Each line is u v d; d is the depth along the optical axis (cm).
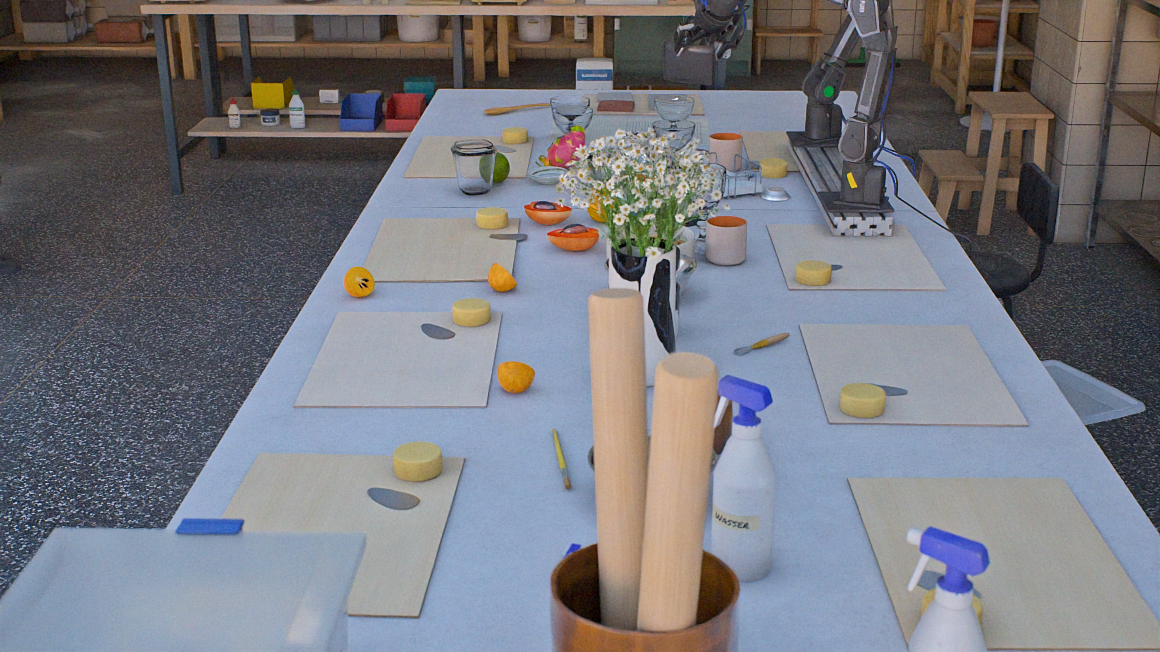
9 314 471.3
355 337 239.5
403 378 223.3
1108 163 526.7
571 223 301.2
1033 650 154.6
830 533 178.4
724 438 197.7
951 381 221.8
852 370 225.9
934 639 130.5
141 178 629.2
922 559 131.0
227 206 588.3
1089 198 531.8
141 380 419.9
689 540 116.7
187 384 417.1
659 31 825.1
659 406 111.6
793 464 196.2
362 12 570.5
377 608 161.8
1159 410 398.9
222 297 486.2
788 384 221.8
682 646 121.2
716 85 580.6
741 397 161.8
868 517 181.4
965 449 200.4
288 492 188.0
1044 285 496.1
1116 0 505.1
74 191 609.8
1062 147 528.4
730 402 196.5
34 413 398.4
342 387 220.0
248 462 197.0
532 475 193.2
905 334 240.3
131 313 472.0
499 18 824.3
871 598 164.3
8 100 779.8
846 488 189.6
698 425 111.4
